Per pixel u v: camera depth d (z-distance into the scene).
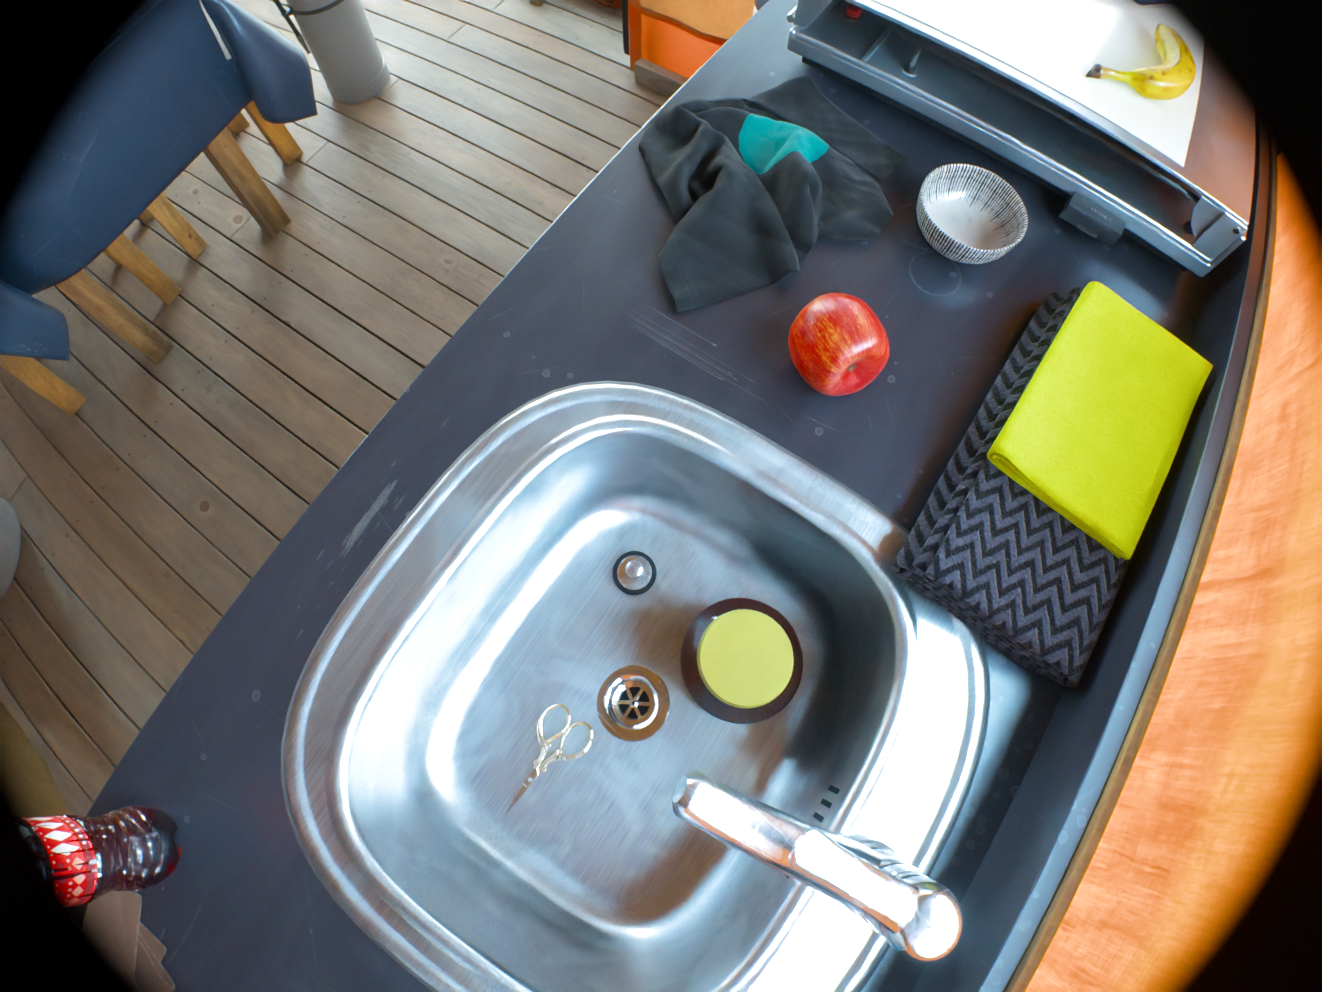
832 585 0.565
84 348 1.606
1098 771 0.380
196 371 1.580
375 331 1.613
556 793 0.575
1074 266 0.581
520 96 1.870
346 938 0.408
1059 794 0.392
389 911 0.413
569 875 0.552
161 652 1.361
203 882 0.415
